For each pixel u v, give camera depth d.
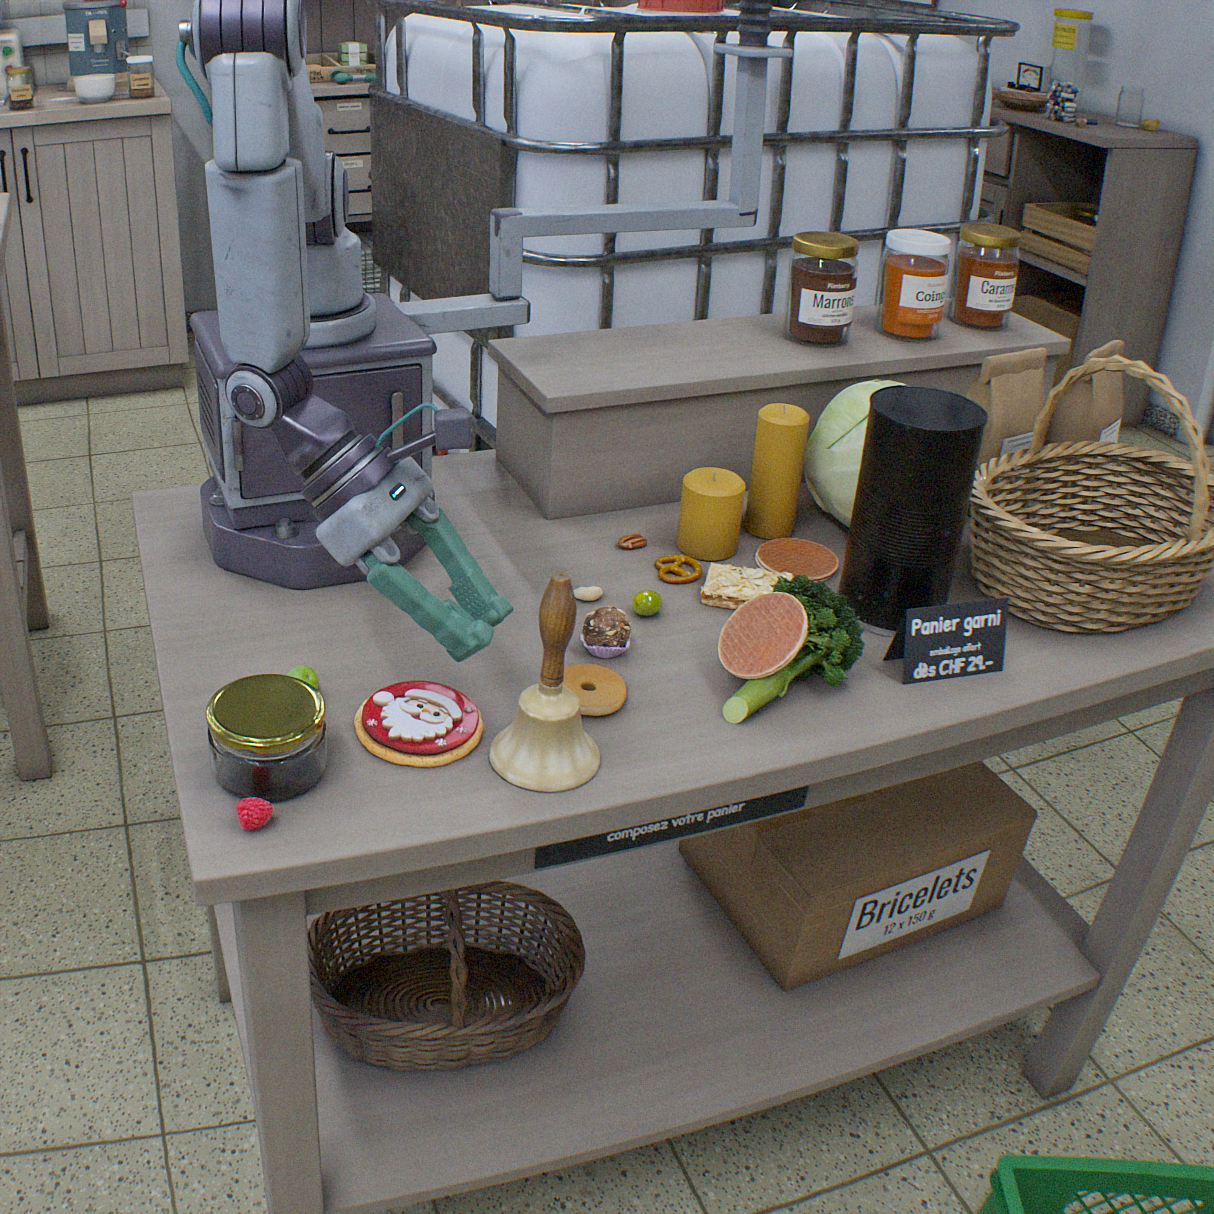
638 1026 1.200
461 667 0.974
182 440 3.301
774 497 1.124
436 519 0.844
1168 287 2.979
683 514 1.116
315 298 1.053
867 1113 1.290
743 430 1.210
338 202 0.983
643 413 1.176
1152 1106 1.229
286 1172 0.965
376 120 2.794
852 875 1.177
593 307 2.221
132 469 3.138
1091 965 1.187
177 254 3.438
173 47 3.780
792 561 1.091
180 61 0.725
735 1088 1.110
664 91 2.091
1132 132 2.835
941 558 0.941
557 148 2.067
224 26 0.691
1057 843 1.681
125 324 3.495
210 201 0.753
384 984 1.275
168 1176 1.284
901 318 1.246
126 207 3.359
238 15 0.690
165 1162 1.303
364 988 1.270
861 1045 1.139
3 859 1.807
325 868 0.778
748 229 2.251
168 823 1.884
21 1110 1.371
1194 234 2.892
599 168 2.112
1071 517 1.111
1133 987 1.400
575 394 1.144
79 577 2.626
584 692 0.912
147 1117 1.365
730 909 1.327
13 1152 1.311
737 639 0.923
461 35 2.421
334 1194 1.031
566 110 2.074
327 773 0.857
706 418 1.194
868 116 2.233
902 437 0.912
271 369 0.792
